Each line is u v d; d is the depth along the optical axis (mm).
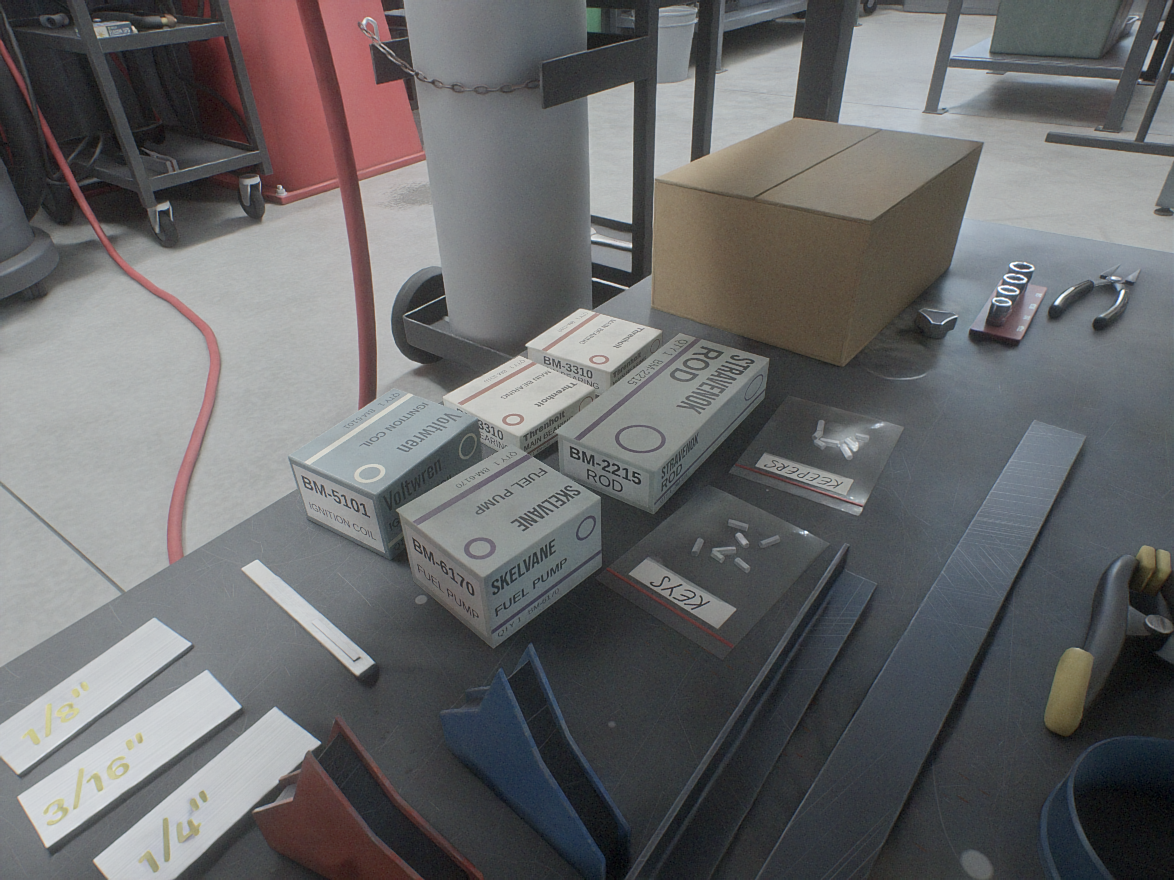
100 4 2115
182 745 403
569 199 1039
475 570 425
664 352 665
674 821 347
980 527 520
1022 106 2772
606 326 736
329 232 1908
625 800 376
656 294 817
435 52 920
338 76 2137
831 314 695
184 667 451
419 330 1202
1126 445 601
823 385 688
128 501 1050
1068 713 387
